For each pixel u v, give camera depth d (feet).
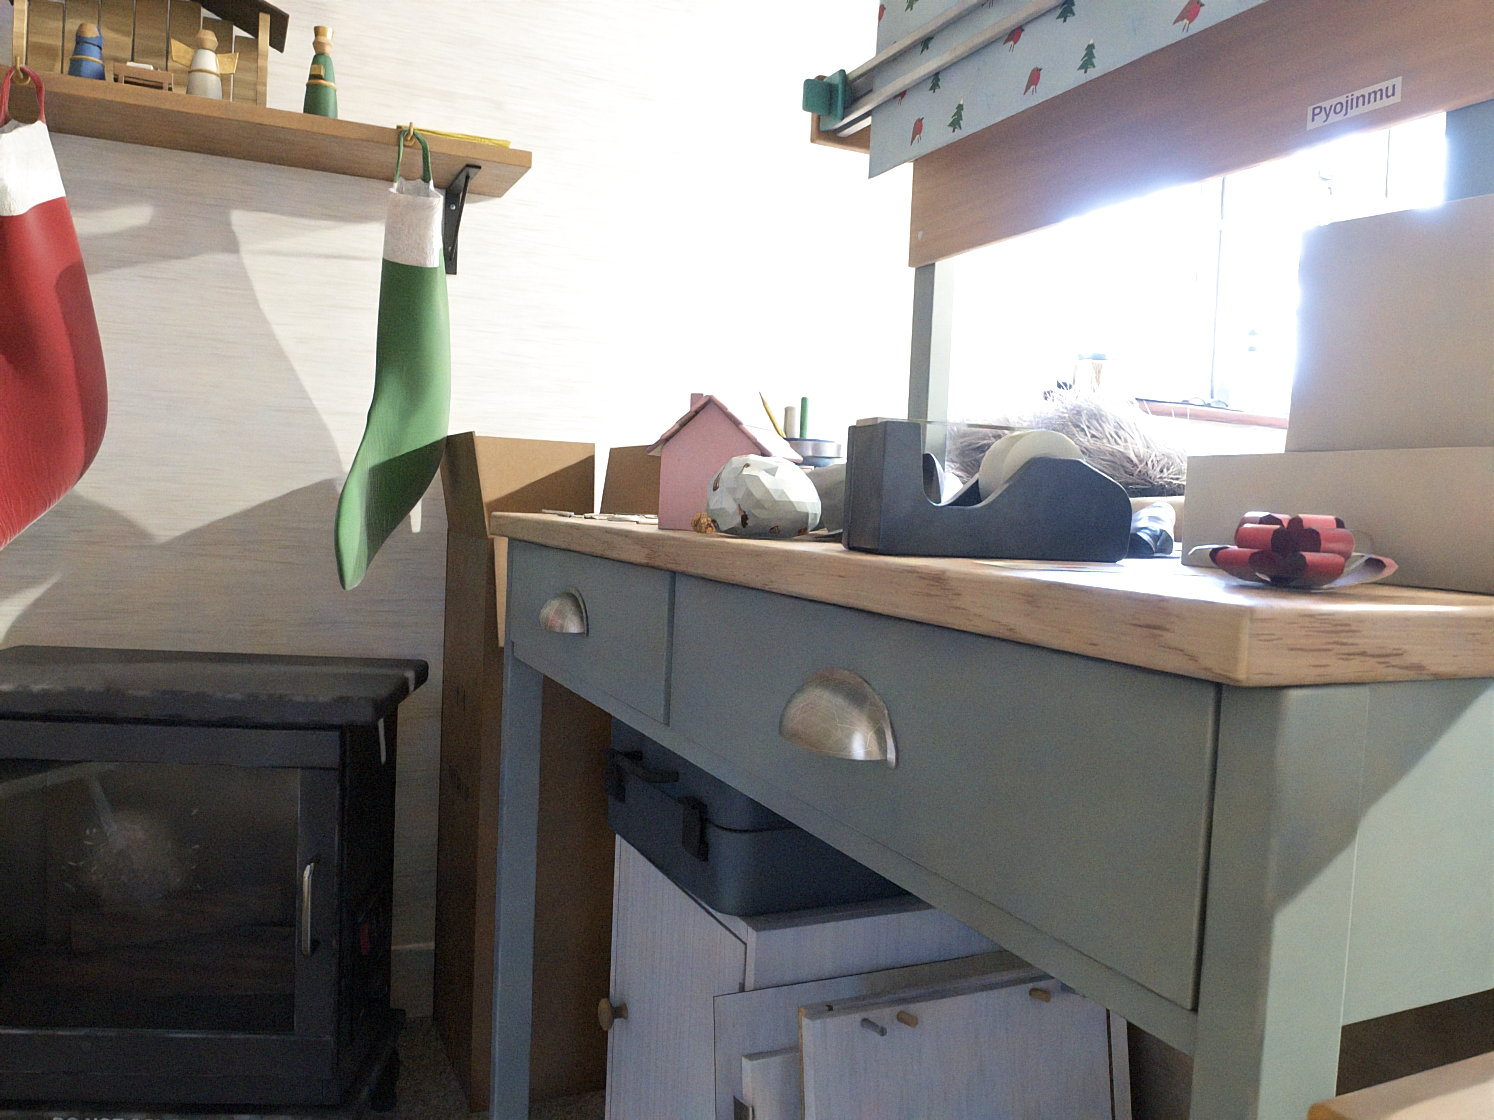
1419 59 2.293
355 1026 4.037
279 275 5.018
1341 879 1.172
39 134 3.984
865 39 6.175
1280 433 7.710
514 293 5.463
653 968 3.752
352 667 4.349
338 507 4.277
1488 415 1.570
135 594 4.857
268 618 5.091
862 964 3.208
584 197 5.577
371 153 4.751
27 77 4.067
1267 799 1.135
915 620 1.620
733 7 5.840
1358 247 1.728
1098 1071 3.064
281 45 4.809
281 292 5.026
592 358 5.647
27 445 4.167
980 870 1.559
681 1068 3.514
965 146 3.726
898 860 1.776
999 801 1.525
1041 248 6.762
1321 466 1.741
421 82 5.218
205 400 4.925
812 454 3.980
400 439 4.708
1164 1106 3.193
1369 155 8.950
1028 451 1.974
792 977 3.114
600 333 5.656
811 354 6.159
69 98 4.179
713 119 5.834
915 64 3.382
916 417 4.033
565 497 5.509
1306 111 2.540
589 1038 4.801
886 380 6.367
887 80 3.525
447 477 5.093
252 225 4.958
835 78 3.688
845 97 3.682
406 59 5.183
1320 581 1.317
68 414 4.208
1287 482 1.801
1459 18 2.216
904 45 3.367
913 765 1.715
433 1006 5.390
